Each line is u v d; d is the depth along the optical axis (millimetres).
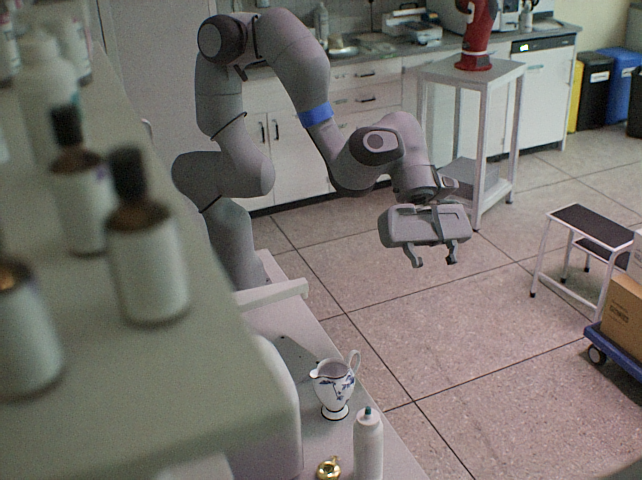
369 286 3321
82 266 420
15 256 435
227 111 1476
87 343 351
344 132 3897
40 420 301
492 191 3838
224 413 302
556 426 2443
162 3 1512
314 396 1386
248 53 1374
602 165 4451
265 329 1592
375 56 3714
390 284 3328
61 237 455
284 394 312
